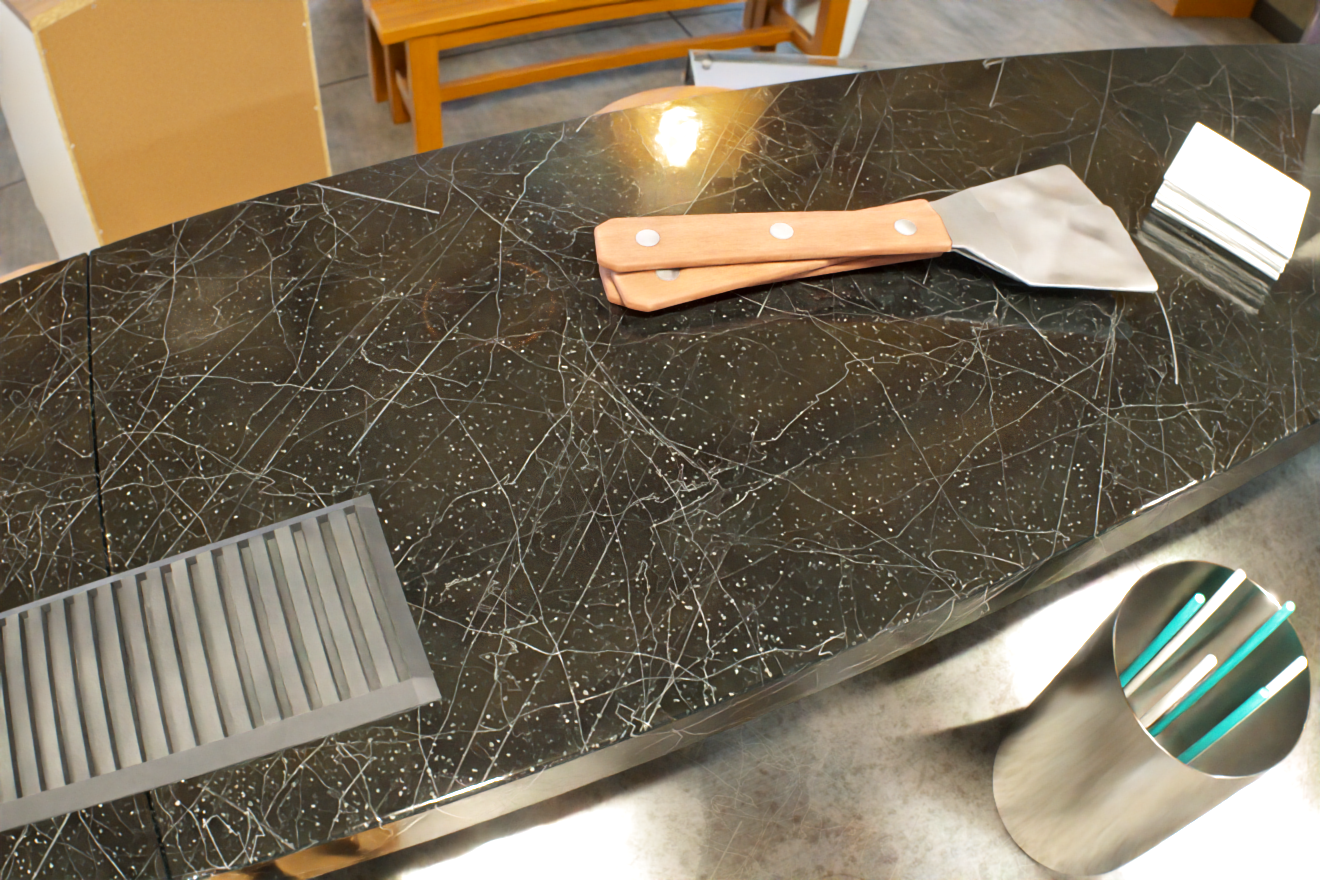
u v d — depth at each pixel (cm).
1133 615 52.3
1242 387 51.9
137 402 43.8
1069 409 49.2
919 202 54.5
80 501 40.1
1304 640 65.3
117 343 45.9
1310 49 85.5
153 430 42.9
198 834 32.3
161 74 142.4
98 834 31.4
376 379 46.0
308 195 53.7
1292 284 58.7
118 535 39.4
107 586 37.0
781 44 277.0
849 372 49.1
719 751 57.5
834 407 47.6
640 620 40.0
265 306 48.3
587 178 56.3
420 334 48.0
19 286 47.8
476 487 43.0
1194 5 335.2
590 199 55.2
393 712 36.3
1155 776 42.7
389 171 55.5
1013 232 54.7
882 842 54.8
